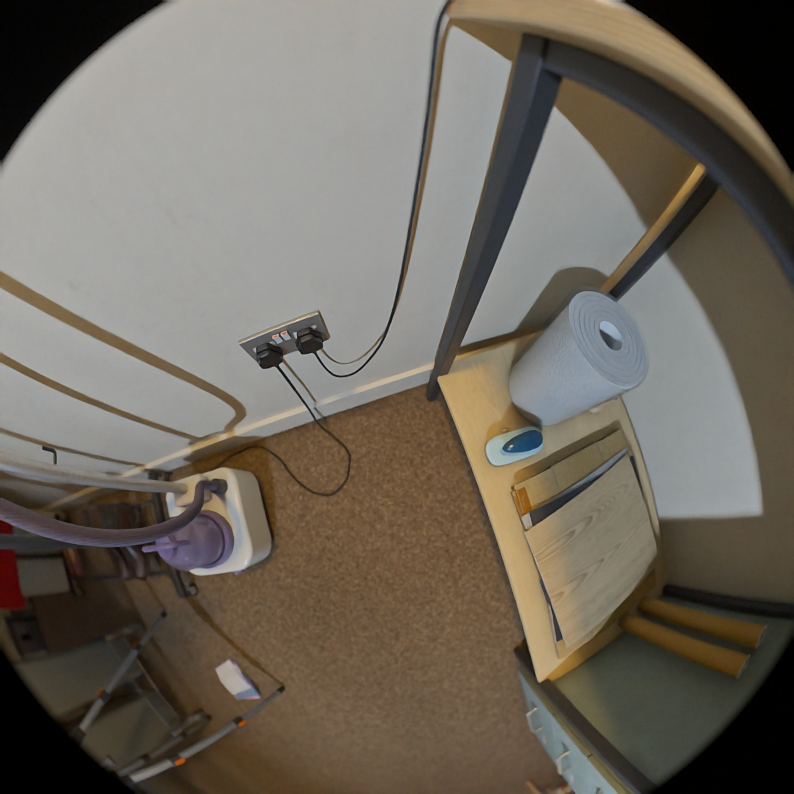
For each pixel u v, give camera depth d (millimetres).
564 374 433
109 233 138
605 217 345
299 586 718
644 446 625
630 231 389
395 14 60
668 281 399
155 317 271
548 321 770
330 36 73
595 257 475
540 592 518
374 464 830
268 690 580
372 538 766
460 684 604
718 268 246
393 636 671
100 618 564
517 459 584
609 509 534
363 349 588
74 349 213
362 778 419
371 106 149
